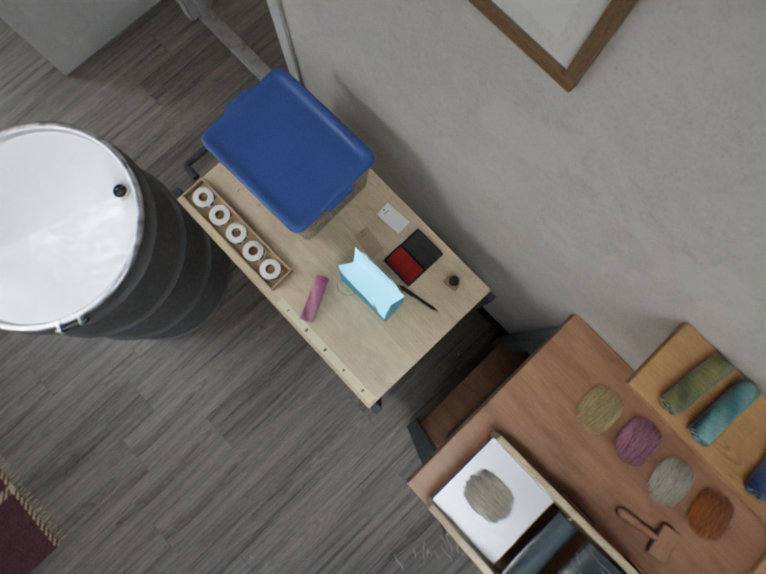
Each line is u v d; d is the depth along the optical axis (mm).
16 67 2449
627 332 1199
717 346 933
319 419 2191
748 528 1276
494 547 1219
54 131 1500
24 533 2115
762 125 541
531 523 1227
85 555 2106
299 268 1482
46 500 2140
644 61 599
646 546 1270
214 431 2183
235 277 2288
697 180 671
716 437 886
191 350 2237
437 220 1750
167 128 2399
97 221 1463
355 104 1530
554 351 1345
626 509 1283
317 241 1495
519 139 944
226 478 2153
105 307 1461
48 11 2141
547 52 701
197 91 2429
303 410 2197
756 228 652
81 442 2177
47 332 1460
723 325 869
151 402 2203
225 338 2245
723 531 1256
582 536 1273
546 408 1322
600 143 771
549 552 1158
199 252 1919
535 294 1515
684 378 913
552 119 821
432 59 979
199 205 1485
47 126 1481
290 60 1669
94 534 2119
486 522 1228
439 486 1292
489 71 860
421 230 1500
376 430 2184
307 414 2194
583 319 1359
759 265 697
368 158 1313
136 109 2414
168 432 2183
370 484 2149
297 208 1299
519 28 707
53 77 2440
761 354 845
